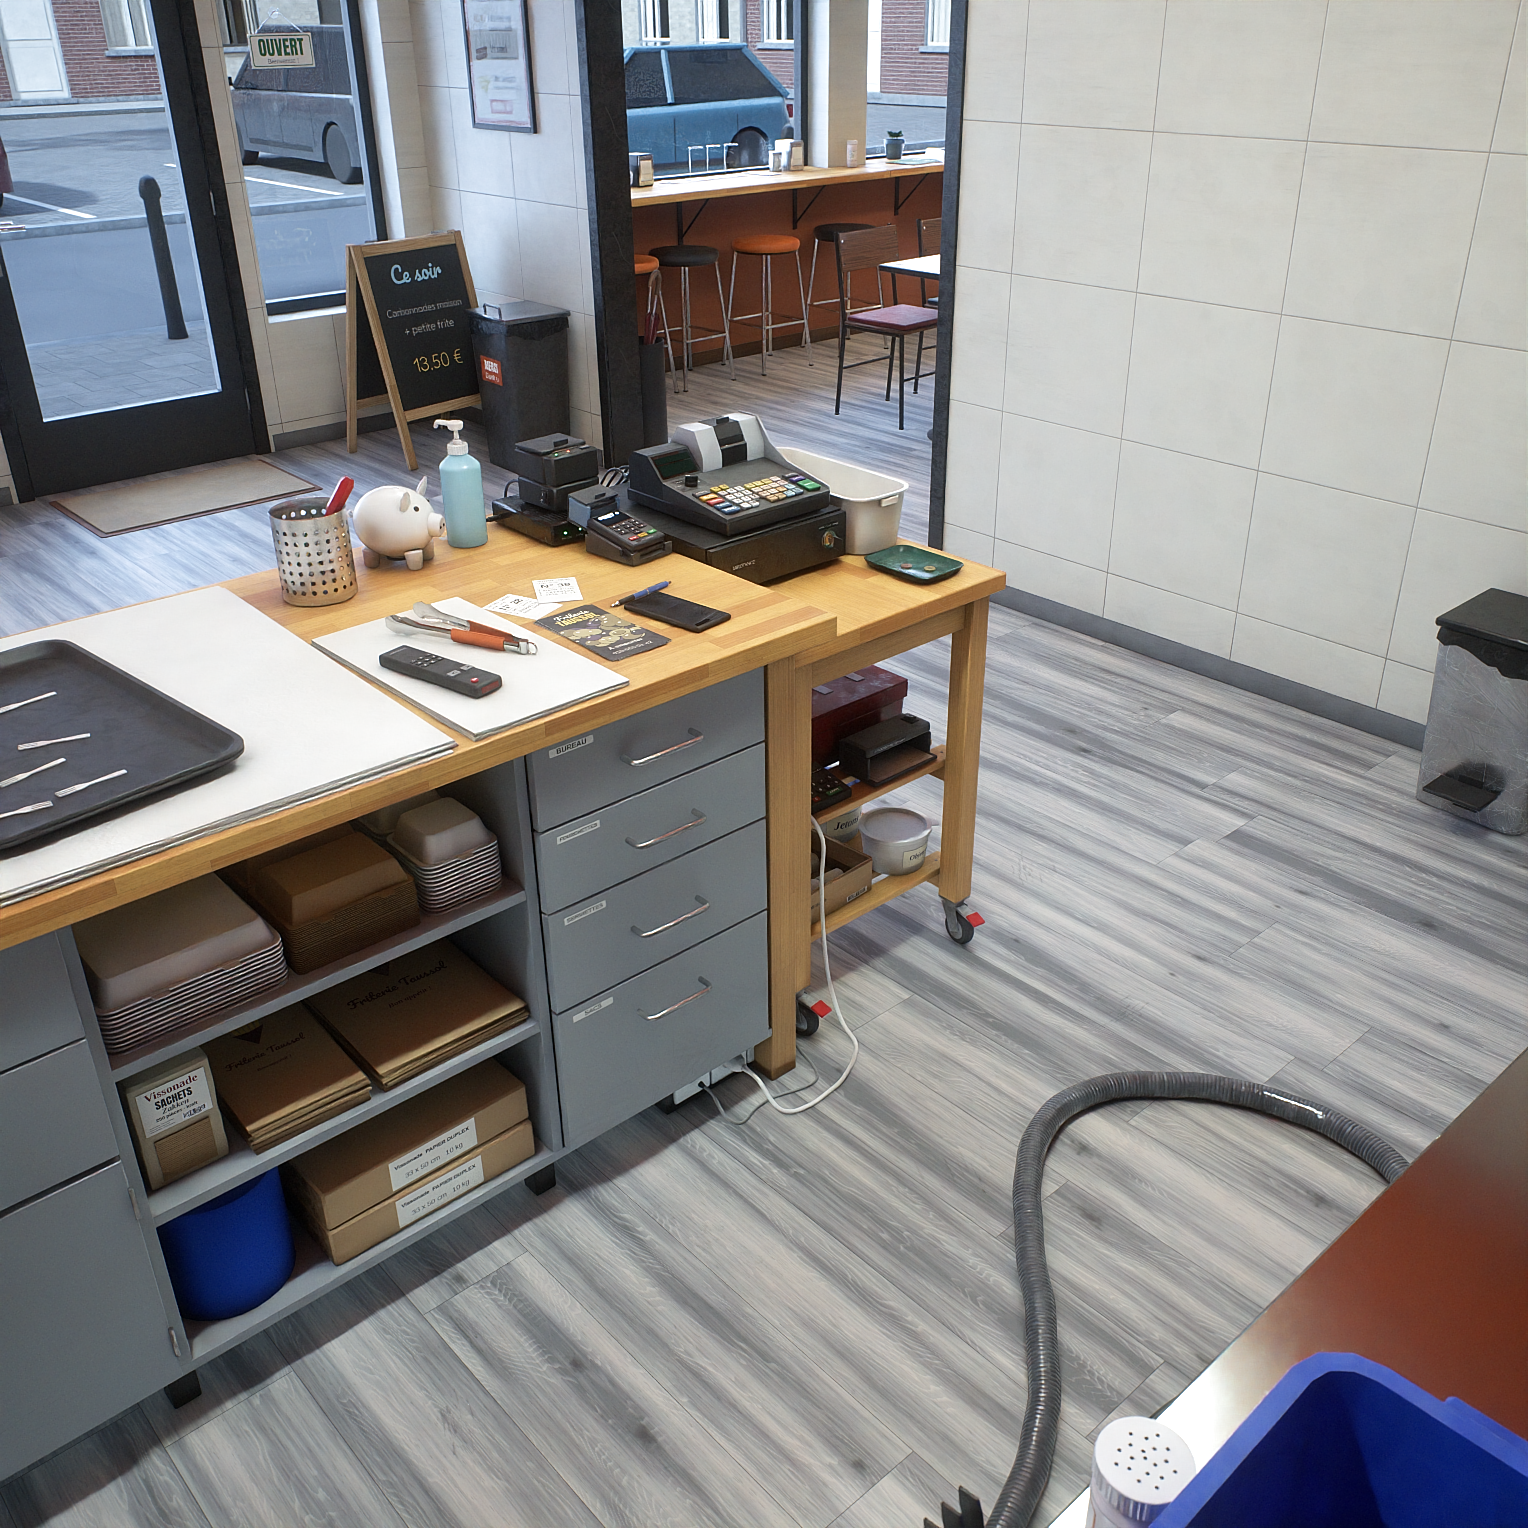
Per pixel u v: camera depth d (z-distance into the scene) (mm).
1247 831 3456
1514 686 3286
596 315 5888
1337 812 3532
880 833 2980
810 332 8384
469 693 2010
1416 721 3799
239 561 5200
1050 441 4397
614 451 6121
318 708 1979
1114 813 3538
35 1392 1810
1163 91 3766
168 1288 1914
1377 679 3844
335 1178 2092
